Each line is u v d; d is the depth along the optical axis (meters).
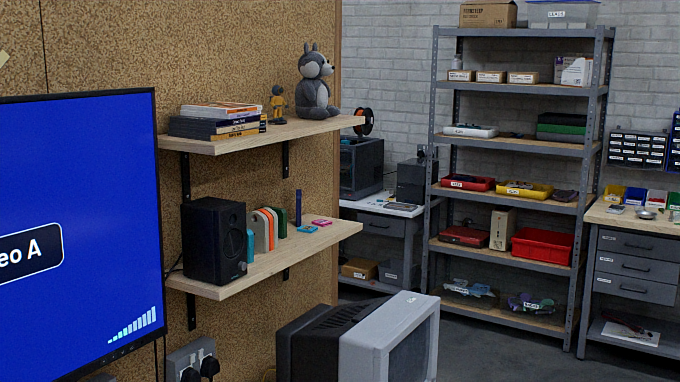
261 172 1.819
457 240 4.142
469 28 3.745
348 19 4.645
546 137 3.830
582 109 3.930
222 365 1.781
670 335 3.682
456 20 4.230
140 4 1.369
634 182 3.856
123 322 1.323
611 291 3.550
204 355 1.643
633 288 3.486
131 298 1.333
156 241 1.373
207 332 1.706
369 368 1.530
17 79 1.152
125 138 1.264
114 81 1.336
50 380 1.187
